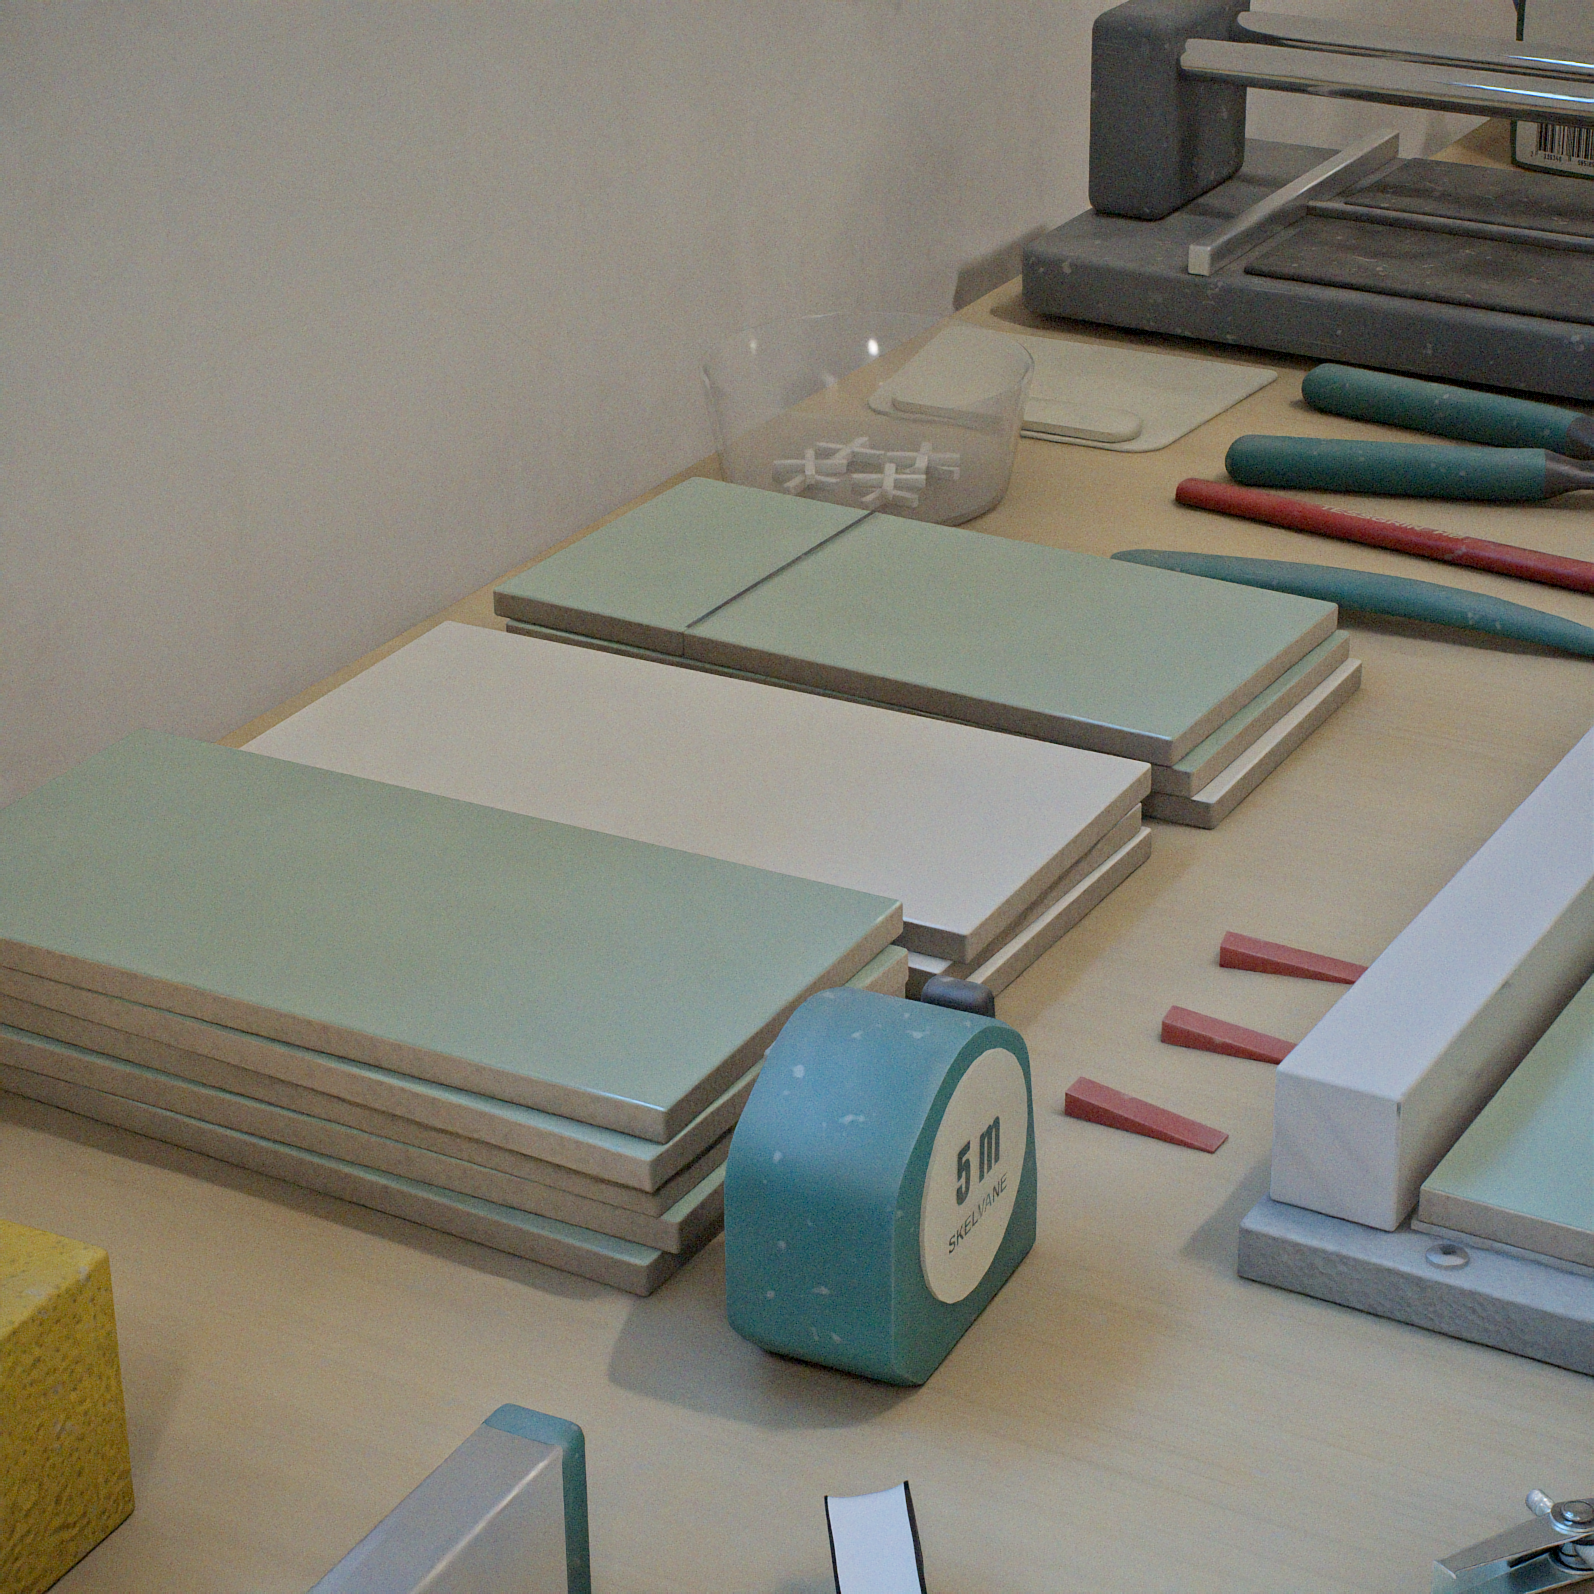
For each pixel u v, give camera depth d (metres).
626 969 0.755
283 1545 0.647
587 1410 0.684
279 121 0.981
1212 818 0.902
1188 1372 0.692
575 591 0.986
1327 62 1.235
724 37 1.170
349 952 0.764
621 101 1.125
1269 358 1.231
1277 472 1.114
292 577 1.027
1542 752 0.943
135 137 0.931
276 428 1.007
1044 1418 0.679
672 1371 0.695
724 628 0.961
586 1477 0.665
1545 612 1.003
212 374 0.978
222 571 0.999
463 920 0.776
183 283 0.960
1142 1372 0.693
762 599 0.979
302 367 1.012
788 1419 0.680
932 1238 0.672
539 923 0.775
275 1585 0.637
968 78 1.322
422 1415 0.683
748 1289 0.678
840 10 1.231
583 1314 0.713
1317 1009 0.820
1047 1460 0.668
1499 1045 0.748
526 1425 0.609
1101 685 0.925
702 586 0.988
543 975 0.754
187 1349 0.703
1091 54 1.268
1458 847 0.894
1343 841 0.897
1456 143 1.621
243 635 1.013
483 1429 0.609
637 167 1.141
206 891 0.790
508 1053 0.724
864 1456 0.669
